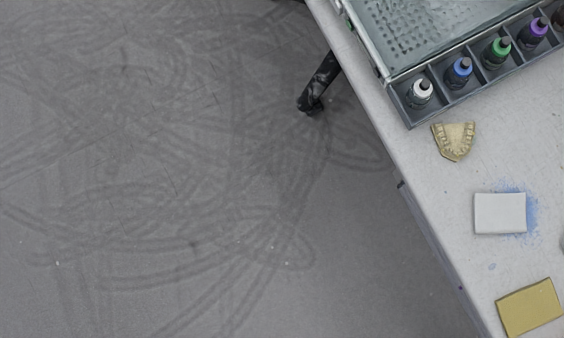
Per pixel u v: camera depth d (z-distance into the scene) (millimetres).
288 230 1964
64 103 2050
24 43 2094
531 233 1141
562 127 1183
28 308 1906
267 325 1901
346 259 1945
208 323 1902
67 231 1960
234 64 2077
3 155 2012
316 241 1957
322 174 2001
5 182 1993
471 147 1176
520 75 1205
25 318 1899
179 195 1987
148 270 1936
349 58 1212
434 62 1183
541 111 1190
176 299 1917
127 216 1972
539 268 1127
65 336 1888
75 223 1966
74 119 2038
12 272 1930
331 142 2023
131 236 1958
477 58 1203
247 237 1959
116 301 1914
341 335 1895
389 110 1191
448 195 1157
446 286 1925
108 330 1894
